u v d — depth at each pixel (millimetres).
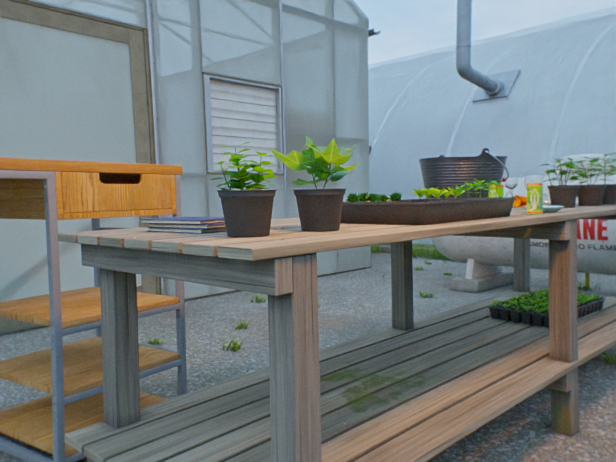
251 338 3110
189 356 2801
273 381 984
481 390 1622
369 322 3431
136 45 3913
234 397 1568
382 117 8137
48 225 1624
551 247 1853
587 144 5869
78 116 3646
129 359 1406
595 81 6237
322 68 5238
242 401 1537
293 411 954
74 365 1923
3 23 3340
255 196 1062
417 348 2012
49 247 1629
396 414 1432
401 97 8225
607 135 5781
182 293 2013
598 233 3719
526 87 6793
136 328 1415
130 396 1412
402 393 1575
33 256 3480
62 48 3571
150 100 3993
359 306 3909
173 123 4121
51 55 3526
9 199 1782
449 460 1700
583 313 2499
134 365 1416
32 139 3456
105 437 1354
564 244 1826
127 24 3864
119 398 1392
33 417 1956
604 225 3691
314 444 987
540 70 6882
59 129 3565
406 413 1437
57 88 3553
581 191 2437
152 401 2054
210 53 4338
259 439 1304
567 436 1864
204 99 4316
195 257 1052
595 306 2574
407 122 7691
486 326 2323
